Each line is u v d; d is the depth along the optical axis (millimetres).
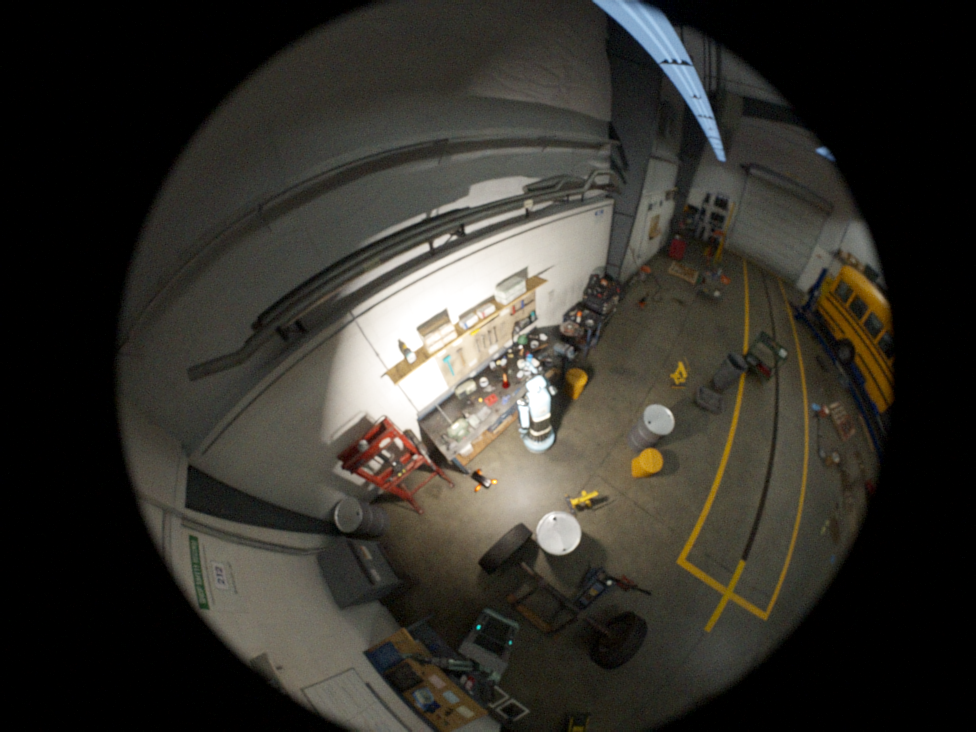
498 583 2291
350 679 666
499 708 1040
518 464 3359
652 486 2824
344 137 979
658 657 1215
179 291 602
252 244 935
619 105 2171
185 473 729
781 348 3007
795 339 4070
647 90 1683
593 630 1714
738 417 3162
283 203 967
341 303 1730
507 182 2184
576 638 1679
